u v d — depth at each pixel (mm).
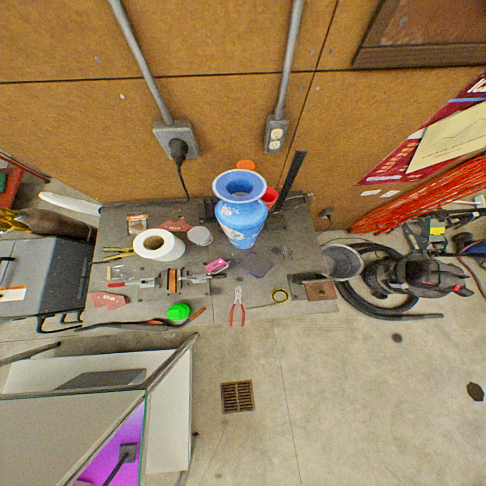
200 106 402
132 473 532
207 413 1161
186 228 688
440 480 1064
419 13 280
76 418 485
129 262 654
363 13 279
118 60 310
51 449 393
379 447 1113
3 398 618
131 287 623
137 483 526
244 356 1276
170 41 292
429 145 586
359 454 1100
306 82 371
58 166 547
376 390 1215
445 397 1206
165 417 970
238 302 610
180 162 434
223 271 647
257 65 335
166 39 289
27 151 482
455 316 1388
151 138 475
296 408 1176
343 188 849
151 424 959
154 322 566
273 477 1060
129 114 406
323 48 318
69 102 370
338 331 1341
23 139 446
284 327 1346
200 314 595
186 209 735
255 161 603
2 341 1291
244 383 1226
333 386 1220
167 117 395
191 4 255
